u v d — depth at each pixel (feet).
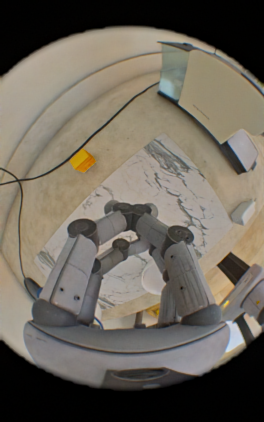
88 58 0.332
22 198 1.075
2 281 0.978
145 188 0.876
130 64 0.546
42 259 1.099
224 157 0.755
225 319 0.710
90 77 0.555
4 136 0.485
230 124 0.434
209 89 0.325
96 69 0.517
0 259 1.239
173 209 0.857
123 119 0.860
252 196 0.723
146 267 0.717
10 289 1.036
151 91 0.789
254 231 3.182
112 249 0.337
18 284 1.294
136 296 0.956
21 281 1.315
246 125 0.311
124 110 0.850
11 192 1.005
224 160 0.758
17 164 0.829
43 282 1.162
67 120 0.912
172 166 0.833
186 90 0.484
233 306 0.693
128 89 0.818
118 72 0.624
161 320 0.171
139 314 2.910
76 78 0.521
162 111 0.803
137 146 0.865
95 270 0.265
